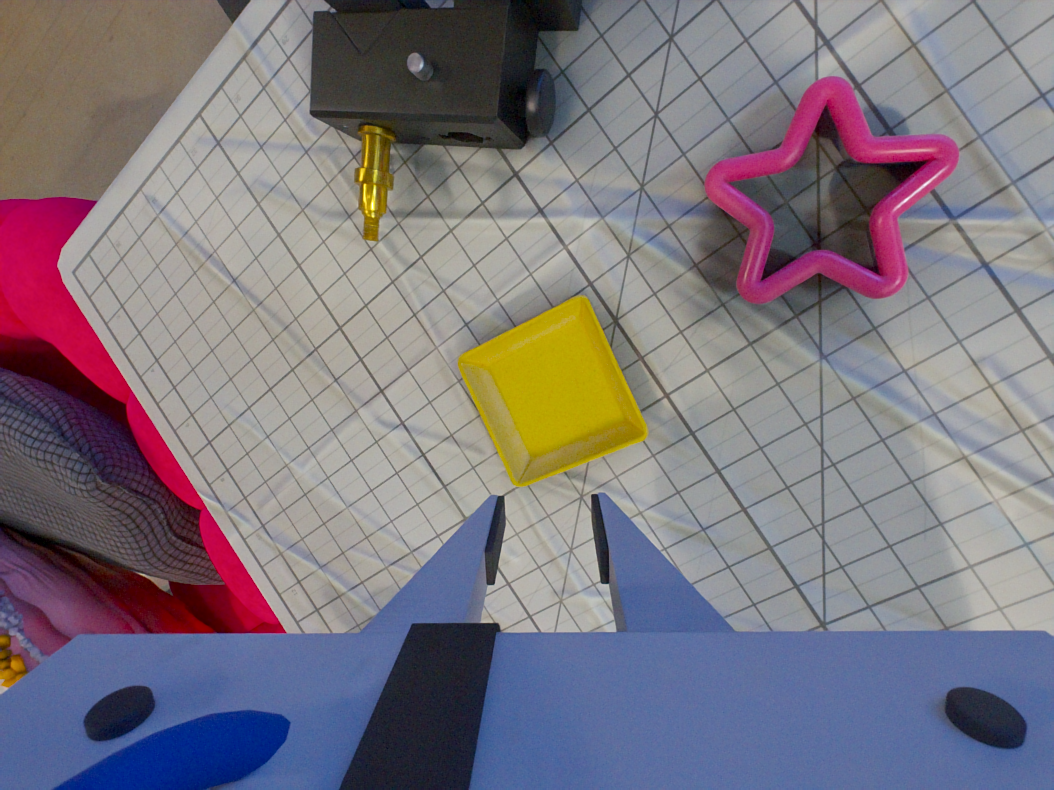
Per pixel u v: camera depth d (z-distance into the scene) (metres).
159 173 0.376
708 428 0.290
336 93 0.275
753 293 0.245
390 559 0.369
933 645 0.062
